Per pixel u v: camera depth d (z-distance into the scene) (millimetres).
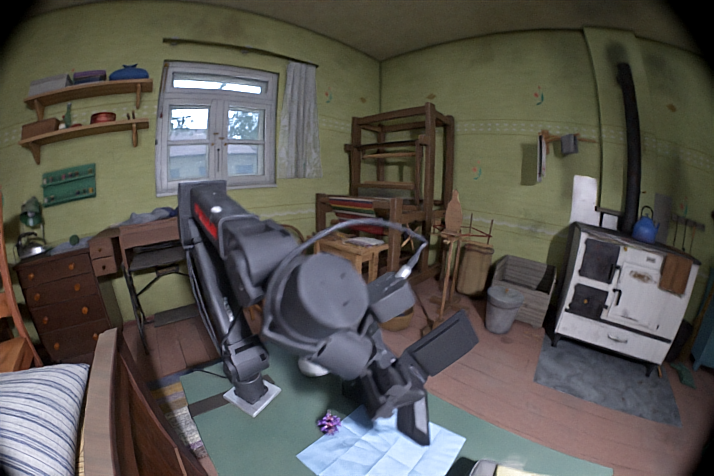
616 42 611
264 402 412
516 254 1883
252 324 1568
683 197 607
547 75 1263
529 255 1792
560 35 1003
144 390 380
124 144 1080
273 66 1659
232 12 1222
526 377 1006
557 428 645
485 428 345
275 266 235
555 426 660
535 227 1713
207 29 1165
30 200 543
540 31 1118
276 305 191
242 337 382
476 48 1624
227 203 313
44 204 699
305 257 215
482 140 1896
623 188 1021
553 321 1488
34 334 684
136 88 959
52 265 653
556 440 590
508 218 1885
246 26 1357
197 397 401
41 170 647
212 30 1195
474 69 1724
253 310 1608
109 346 274
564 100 1239
